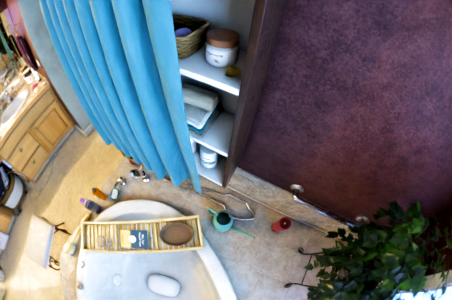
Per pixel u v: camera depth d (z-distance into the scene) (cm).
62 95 140.7
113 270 111.9
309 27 35.8
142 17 27.7
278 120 63.9
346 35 32.2
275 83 53.3
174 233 103.2
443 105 24.8
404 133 39.0
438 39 16.6
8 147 102.8
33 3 62.0
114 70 36.5
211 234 110.6
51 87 137.0
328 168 68.5
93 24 29.7
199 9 43.9
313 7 31.5
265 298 89.7
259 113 65.9
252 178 102.2
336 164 64.6
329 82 43.8
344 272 57.8
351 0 25.4
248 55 31.8
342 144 56.4
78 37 33.3
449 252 26.6
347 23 30.0
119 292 108.7
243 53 47.7
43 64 104.7
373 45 29.8
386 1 20.4
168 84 34.4
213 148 63.8
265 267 100.9
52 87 134.0
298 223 116.6
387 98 36.4
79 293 72.4
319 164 69.6
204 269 114.9
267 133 71.7
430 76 23.8
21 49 85.2
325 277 54.5
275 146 75.1
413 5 16.4
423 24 17.5
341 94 44.3
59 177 164.2
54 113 152.7
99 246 92.5
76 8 24.6
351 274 47.2
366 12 25.3
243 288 93.3
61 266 82.1
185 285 124.3
